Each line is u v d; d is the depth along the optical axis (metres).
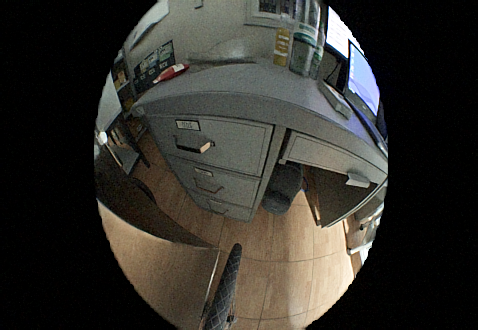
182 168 0.345
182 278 0.094
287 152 0.194
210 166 0.288
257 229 0.681
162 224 0.123
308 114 0.112
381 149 0.083
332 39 0.198
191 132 0.216
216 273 0.494
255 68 0.244
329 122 0.106
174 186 0.840
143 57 0.547
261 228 0.684
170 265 0.073
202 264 0.174
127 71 0.558
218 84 0.145
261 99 0.119
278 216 0.730
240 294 0.415
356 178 0.160
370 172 0.139
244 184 0.310
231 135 0.200
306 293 0.347
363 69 0.125
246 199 0.381
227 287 0.144
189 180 0.400
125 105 0.745
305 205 0.764
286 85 0.163
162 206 0.716
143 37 0.383
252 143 0.201
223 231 0.668
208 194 0.445
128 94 0.876
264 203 0.672
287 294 0.382
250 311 0.335
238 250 0.279
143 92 0.868
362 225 0.447
